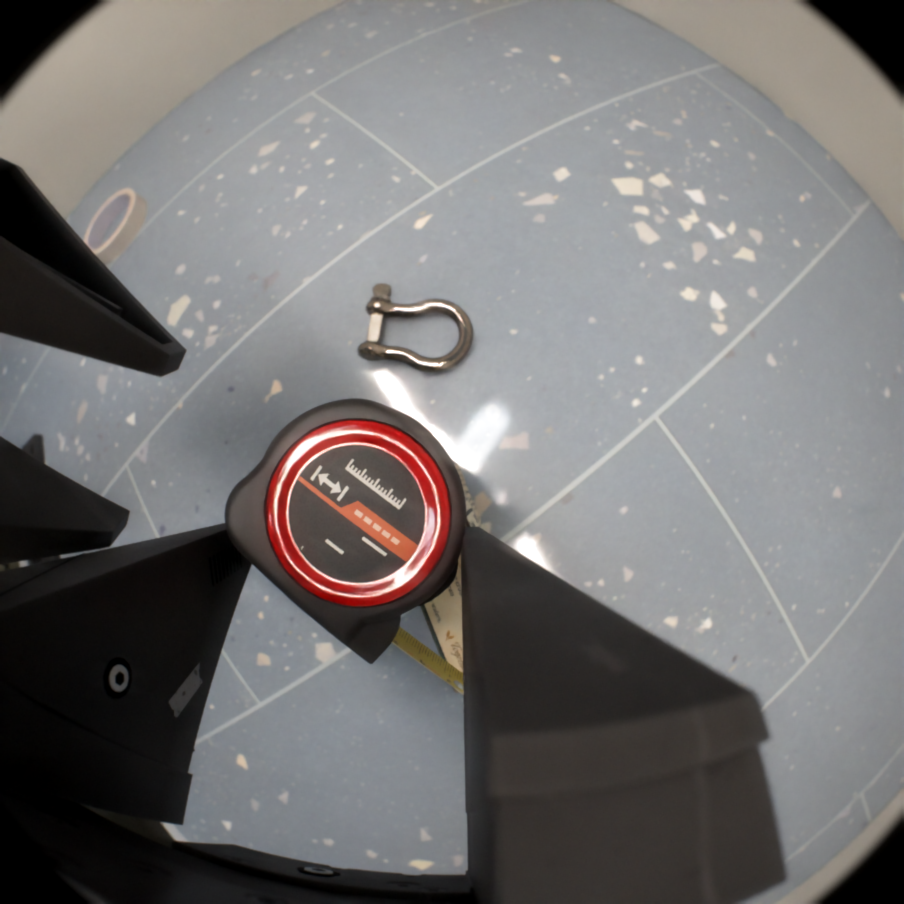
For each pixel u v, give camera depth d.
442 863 0.235
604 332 0.264
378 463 0.100
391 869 0.238
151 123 0.358
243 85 0.345
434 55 0.312
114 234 0.309
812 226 0.250
